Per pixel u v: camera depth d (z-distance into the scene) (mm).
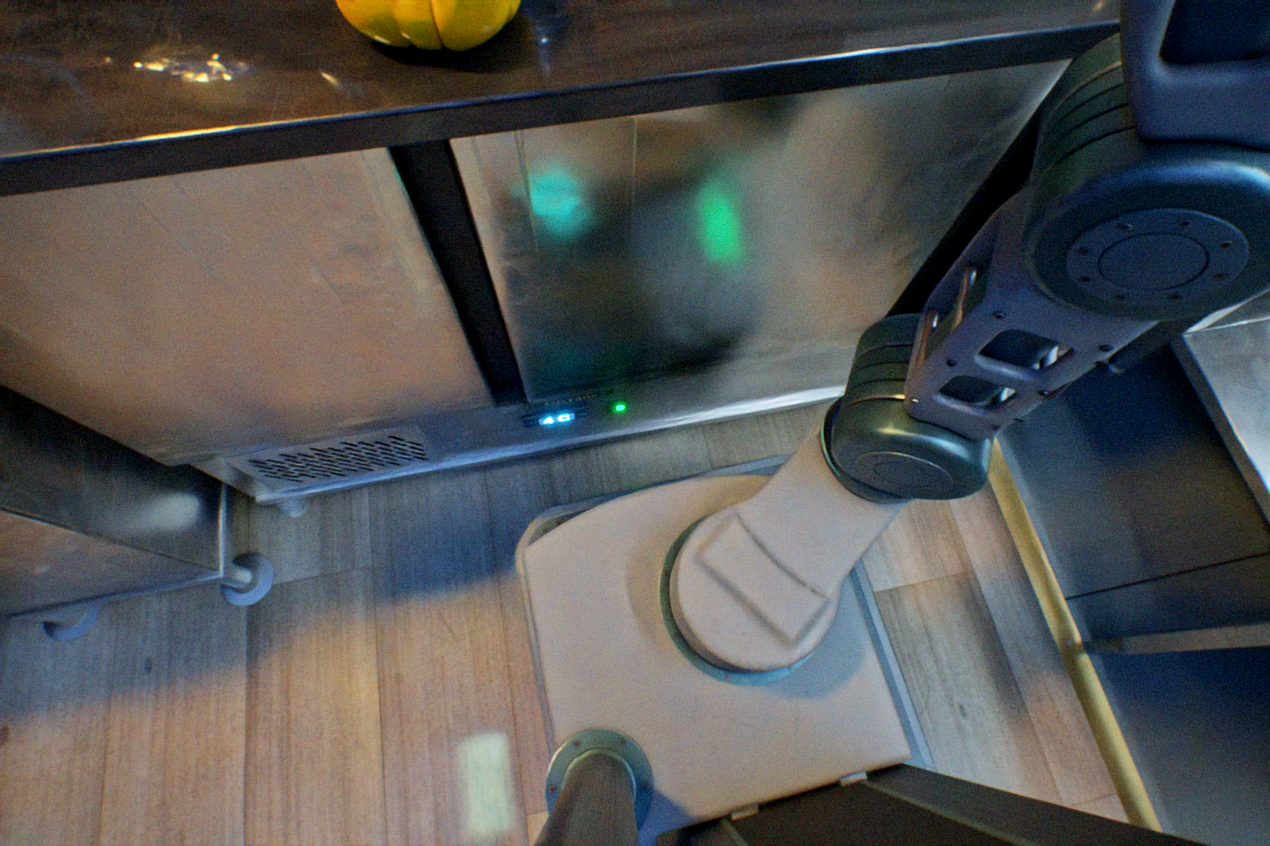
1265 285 270
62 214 465
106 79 408
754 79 442
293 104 406
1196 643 928
